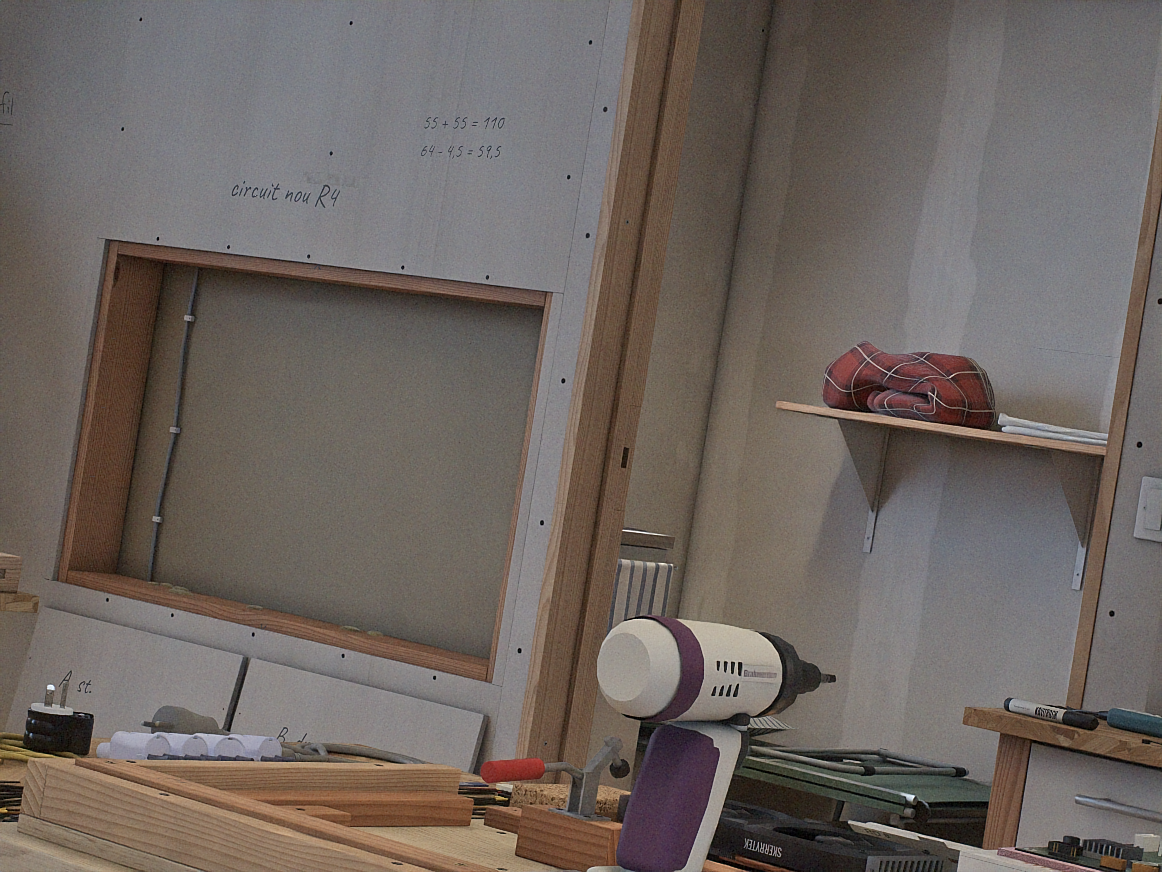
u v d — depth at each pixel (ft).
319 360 17.326
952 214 25.790
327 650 16.436
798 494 26.540
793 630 26.431
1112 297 24.707
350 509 17.051
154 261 18.169
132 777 6.092
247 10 17.348
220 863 5.808
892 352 26.048
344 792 6.815
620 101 15.469
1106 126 24.901
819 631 26.252
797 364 26.686
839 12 26.768
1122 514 13.374
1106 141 24.887
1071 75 25.165
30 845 6.054
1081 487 24.506
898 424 24.445
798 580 26.449
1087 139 25.006
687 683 5.326
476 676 15.778
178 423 18.039
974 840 25.042
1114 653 13.331
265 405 17.575
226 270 17.901
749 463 26.918
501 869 6.451
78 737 7.889
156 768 6.397
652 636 5.319
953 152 25.846
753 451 26.903
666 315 26.598
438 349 16.736
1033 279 25.208
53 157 18.333
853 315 26.350
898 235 26.127
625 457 15.804
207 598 17.419
